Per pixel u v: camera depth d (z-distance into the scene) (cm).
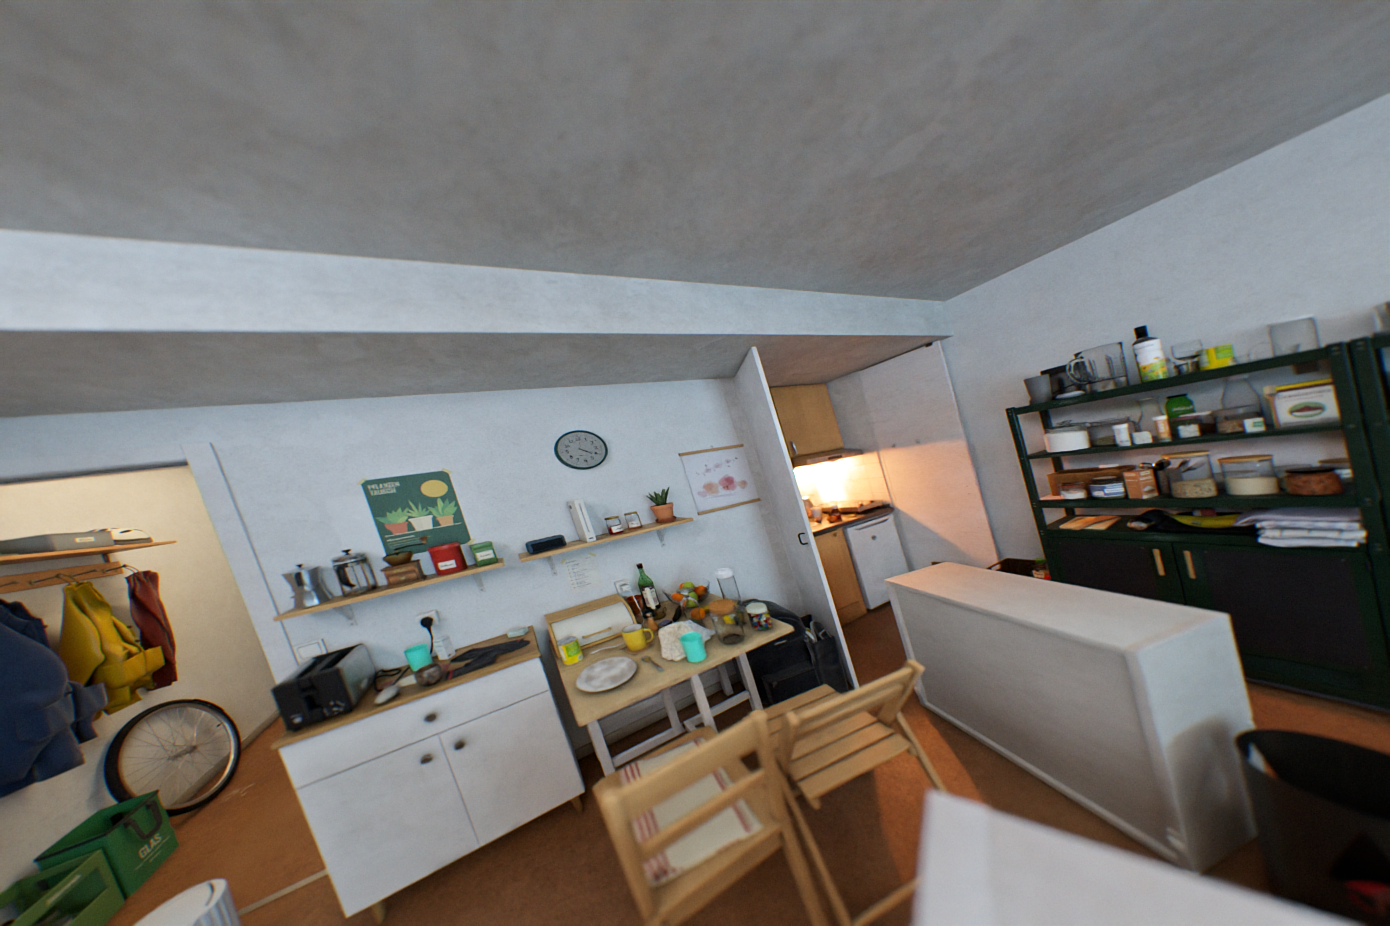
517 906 111.0
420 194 83.8
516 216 95.2
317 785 106.3
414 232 94.4
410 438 151.8
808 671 176.6
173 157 67.1
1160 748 88.3
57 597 166.7
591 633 151.7
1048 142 103.3
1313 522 119.3
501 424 166.7
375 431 147.1
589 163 83.7
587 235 106.9
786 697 173.6
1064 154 109.4
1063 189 126.9
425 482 152.6
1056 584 127.3
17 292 74.8
